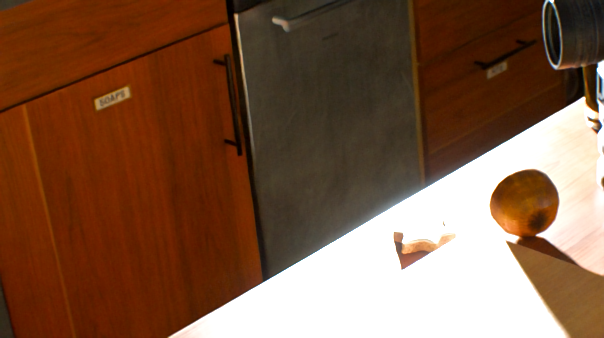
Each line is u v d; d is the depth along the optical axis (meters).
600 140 1.033
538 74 3.040
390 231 1.024
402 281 0.915
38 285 2.120
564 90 3.140
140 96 2.180
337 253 1.000
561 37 0.958
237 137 2.312
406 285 0.909
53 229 2.115
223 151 2.353
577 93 3.370
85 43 2.070
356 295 0.938
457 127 2.856
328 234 2.638
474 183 1.089
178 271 2.345
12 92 1.992
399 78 2.680
